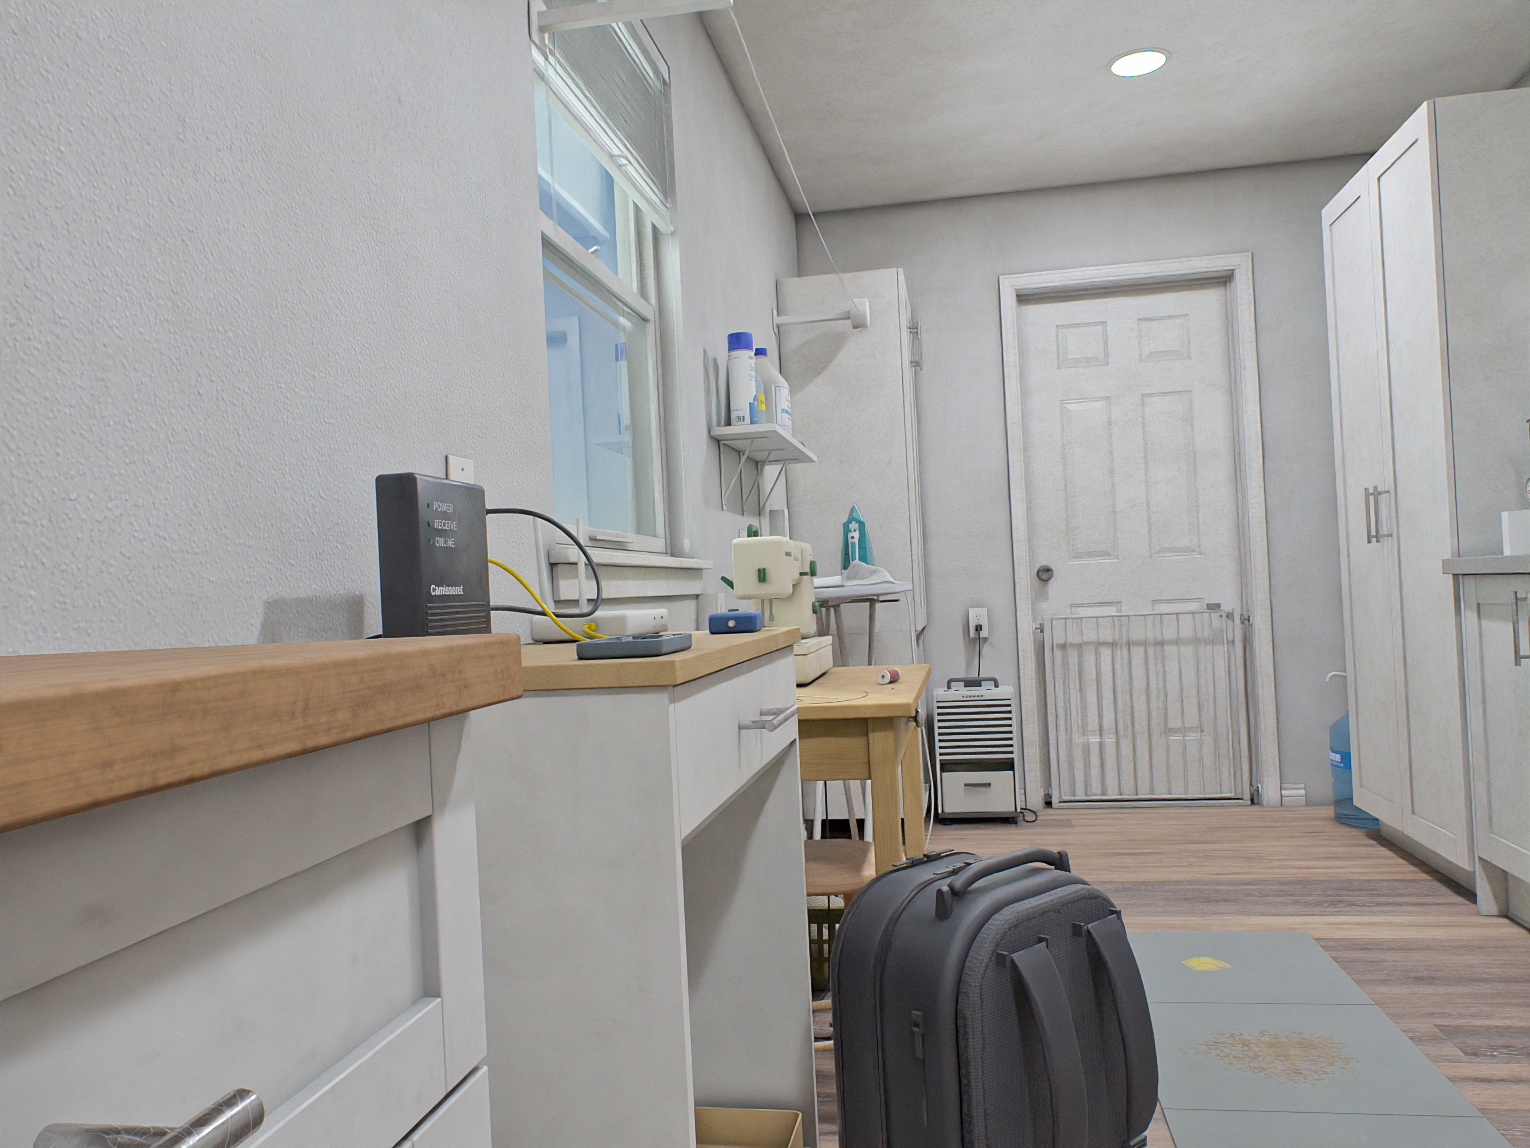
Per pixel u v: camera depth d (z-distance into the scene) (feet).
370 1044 1.390
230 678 1.012
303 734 1.118
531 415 5.552
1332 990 7.996
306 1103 1.234
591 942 3.199
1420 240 10.065
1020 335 15.167
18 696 0.789
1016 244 14.837
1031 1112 4.470
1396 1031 7.246
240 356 3.324
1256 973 8.406
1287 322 14.273
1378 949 8.840
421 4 4.602
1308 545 14.235
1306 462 14.237
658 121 8.422
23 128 2.585
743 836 5.406
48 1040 0.931
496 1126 3.248
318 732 1.143
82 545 2.694
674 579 7.928
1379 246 10.967
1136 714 14.921
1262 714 14.296
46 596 2.582
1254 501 14.296
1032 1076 4.483
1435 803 10.378
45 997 0.930
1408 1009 7.632
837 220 15.236
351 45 4.040
